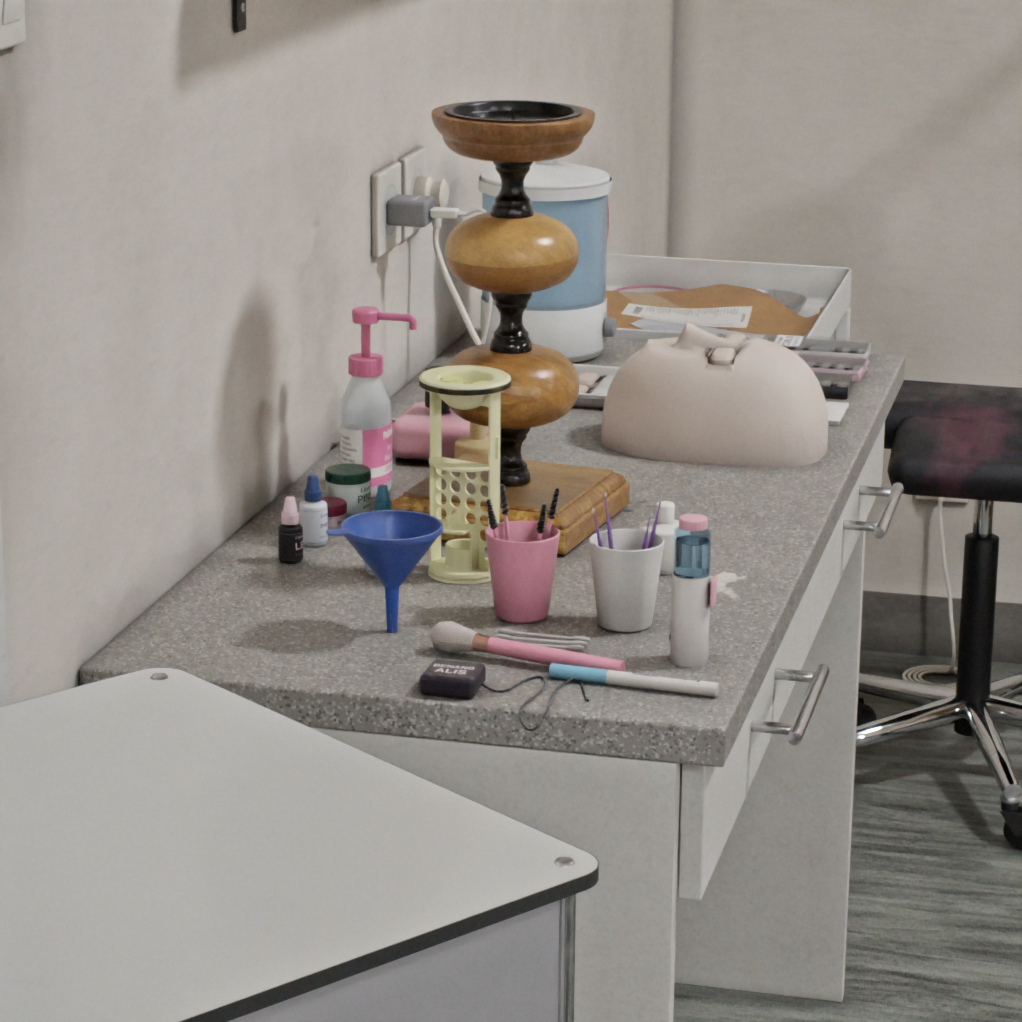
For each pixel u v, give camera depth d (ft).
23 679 6.829
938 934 11.759
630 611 7.416
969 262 14.416
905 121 14.297
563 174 10.112
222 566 7.954
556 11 11.831
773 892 11.095
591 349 10.269
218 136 7.884
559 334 10.180
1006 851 12.584
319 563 7.988
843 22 14.235
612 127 13.138
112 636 7.385
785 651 8.195
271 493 8.594
